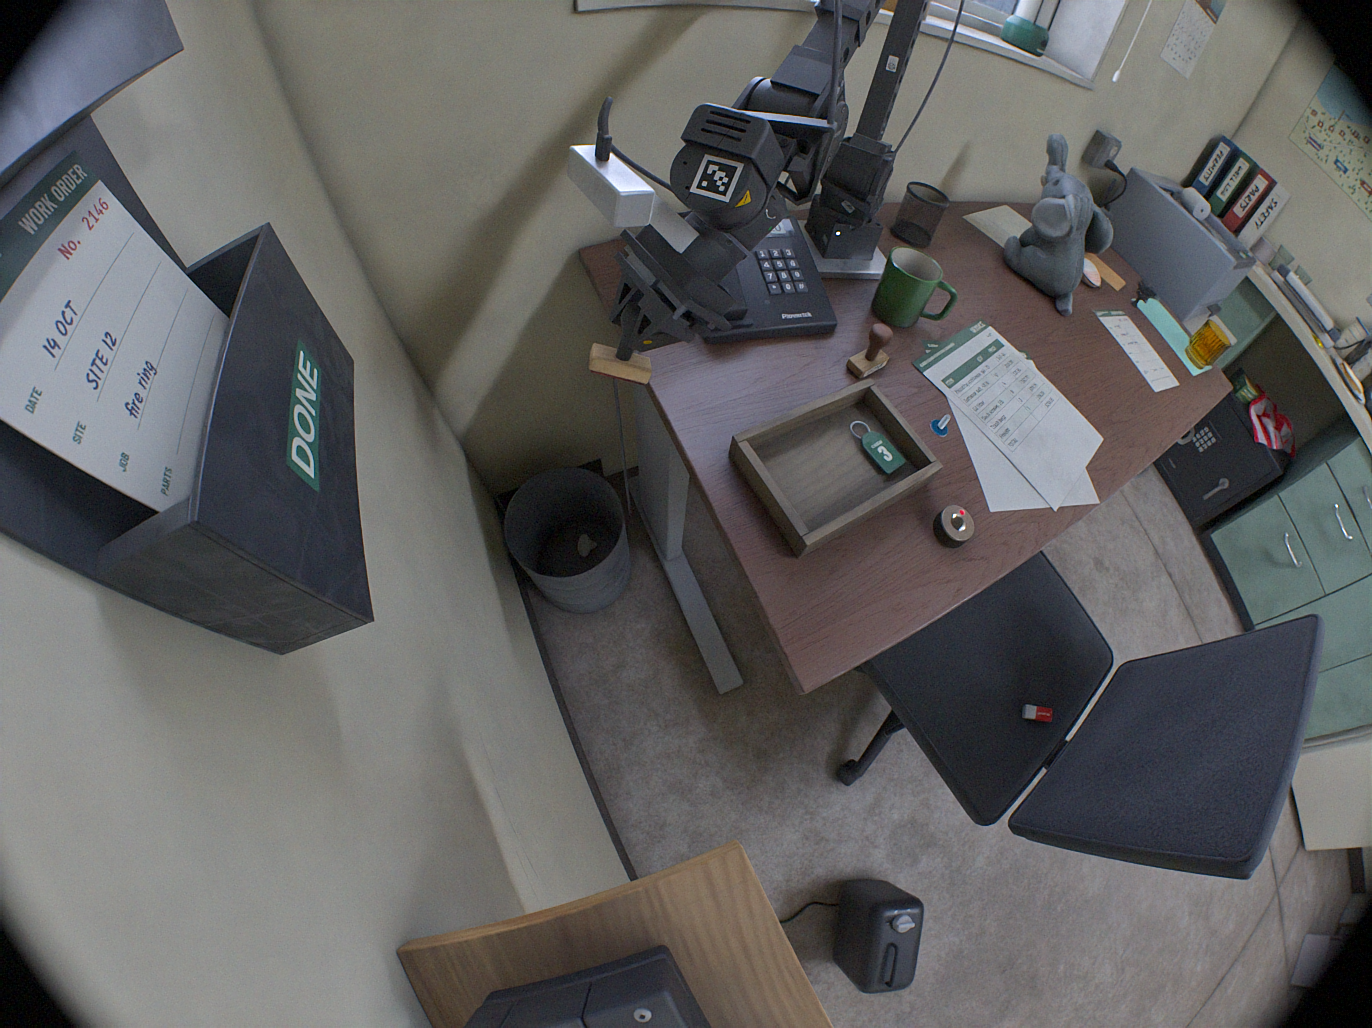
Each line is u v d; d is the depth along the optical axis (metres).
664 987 0.137
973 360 0.624
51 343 0.077
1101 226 0.599
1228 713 0.350
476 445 1.015
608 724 1.068
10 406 0.059
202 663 0.144
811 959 0.816
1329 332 0.640
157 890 0.070
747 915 0.190
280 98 0.302
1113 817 0.395
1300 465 0.895
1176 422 0.620
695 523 1.307
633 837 0.952
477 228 0.602
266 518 0.150
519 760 0.559
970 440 0.558
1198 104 0.668
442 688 0.423
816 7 0.266
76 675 0.076
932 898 0.873
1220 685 0.398
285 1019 0.081
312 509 0.190
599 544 1.265
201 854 0.097
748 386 0.576
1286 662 0.306
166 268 0.143
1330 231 0.592
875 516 0.505
